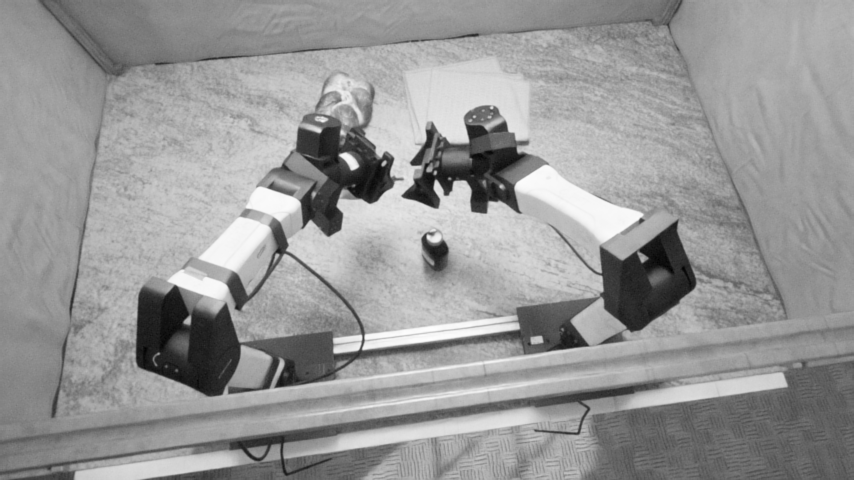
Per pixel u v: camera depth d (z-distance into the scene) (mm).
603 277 566
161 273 1005
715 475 1640
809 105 882
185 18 1103
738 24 1033
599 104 1187
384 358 947
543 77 1216
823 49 837
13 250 851
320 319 974
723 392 936
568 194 620
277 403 209
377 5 1133
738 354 221
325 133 668
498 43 1256
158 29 1112
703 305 998
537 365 217
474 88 1161
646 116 1176
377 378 214
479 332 939
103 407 904
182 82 1191
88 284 993
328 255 1026
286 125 1149
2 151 850
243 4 1084
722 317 989
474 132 708
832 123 842
